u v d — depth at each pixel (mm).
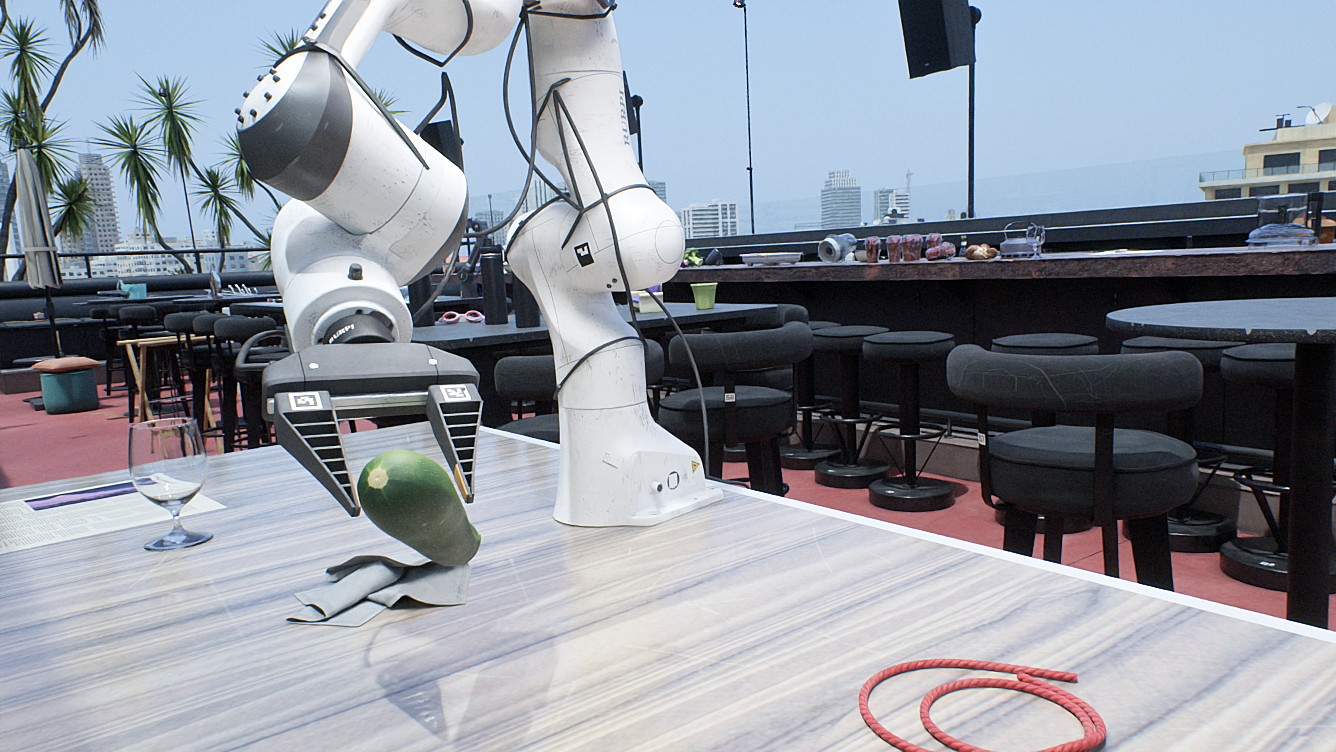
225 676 785
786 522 1123
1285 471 3301
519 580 970
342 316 719
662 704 691
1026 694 682
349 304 719
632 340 1152
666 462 1186
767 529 1099
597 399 1134
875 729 635
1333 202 5746
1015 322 4792
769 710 674
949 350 4258
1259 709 652
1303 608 2165
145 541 1194
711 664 752
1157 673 708
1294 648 742
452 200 779
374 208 744
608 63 1090
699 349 2612
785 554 1007
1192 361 1736
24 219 9221
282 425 627
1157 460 1843
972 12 7646
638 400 1161
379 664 788
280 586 995
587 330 1138
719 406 2709
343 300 721
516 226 1186
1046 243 7293
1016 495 1911
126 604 971
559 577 972
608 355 1129
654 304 3234
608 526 1143
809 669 735
